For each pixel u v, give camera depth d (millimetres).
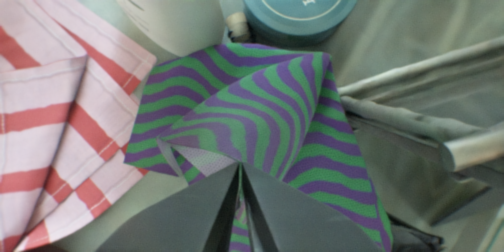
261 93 219
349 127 261
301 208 96
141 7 233
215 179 120
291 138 204
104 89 309
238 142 160
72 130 307
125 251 73
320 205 98
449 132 152
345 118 264
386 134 215
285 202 100
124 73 312
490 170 133
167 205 97
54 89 302
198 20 246
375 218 248
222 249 116
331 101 265
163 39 277
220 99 219
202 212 93
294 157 213
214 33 279
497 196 258
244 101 212
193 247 76
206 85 289
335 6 280
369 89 296
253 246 118
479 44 299
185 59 287
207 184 115
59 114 299
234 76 277
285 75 232
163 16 233
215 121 190
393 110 202
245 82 229
